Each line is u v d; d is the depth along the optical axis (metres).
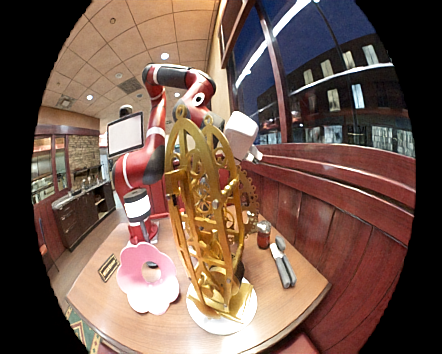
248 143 0.259
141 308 0.165
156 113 0.469
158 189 1.100
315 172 0.264
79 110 0.882
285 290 0.231
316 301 0.151
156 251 0.265
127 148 0.416
